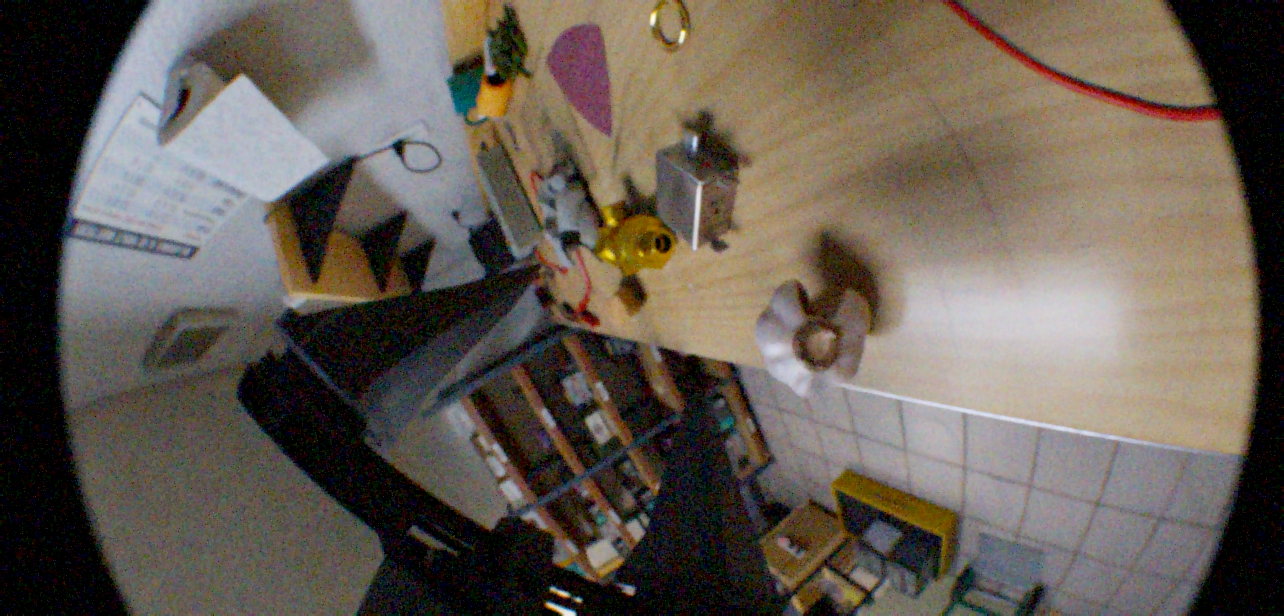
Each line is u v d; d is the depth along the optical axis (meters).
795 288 0.161
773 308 0.166
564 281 0.907
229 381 0.800
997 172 0.078
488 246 1.174
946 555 1.104
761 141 0.168
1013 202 0.078
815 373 0.155
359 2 0.240
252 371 0.052
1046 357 0.084
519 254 0.851
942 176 0.099
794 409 1.984
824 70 0.115
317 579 0.795
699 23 0.150
